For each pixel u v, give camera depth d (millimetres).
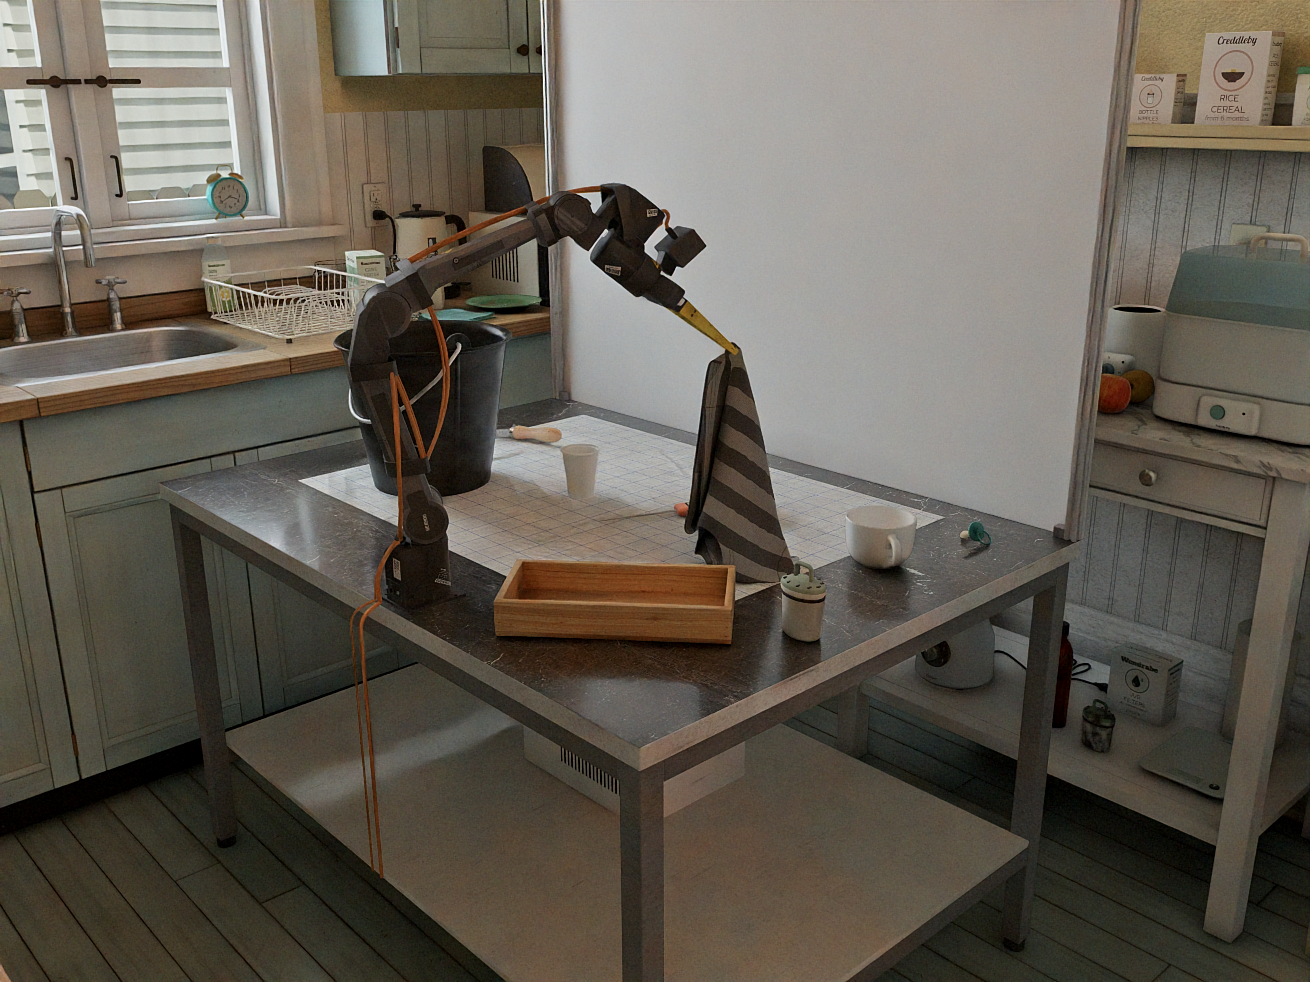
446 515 1681
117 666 2535
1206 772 2308
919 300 2069
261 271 3017
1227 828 2135
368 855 2060
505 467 2330
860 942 1842
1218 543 2574
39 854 2464
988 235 1947
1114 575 2768
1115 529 2742
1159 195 2510
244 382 2530
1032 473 1981
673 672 1516
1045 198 1863
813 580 1580
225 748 2426
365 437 2168
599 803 2197
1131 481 2132
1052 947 2175
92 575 2458
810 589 1568
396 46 2959
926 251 2038
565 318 2780
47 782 2485
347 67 3130
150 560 2531
